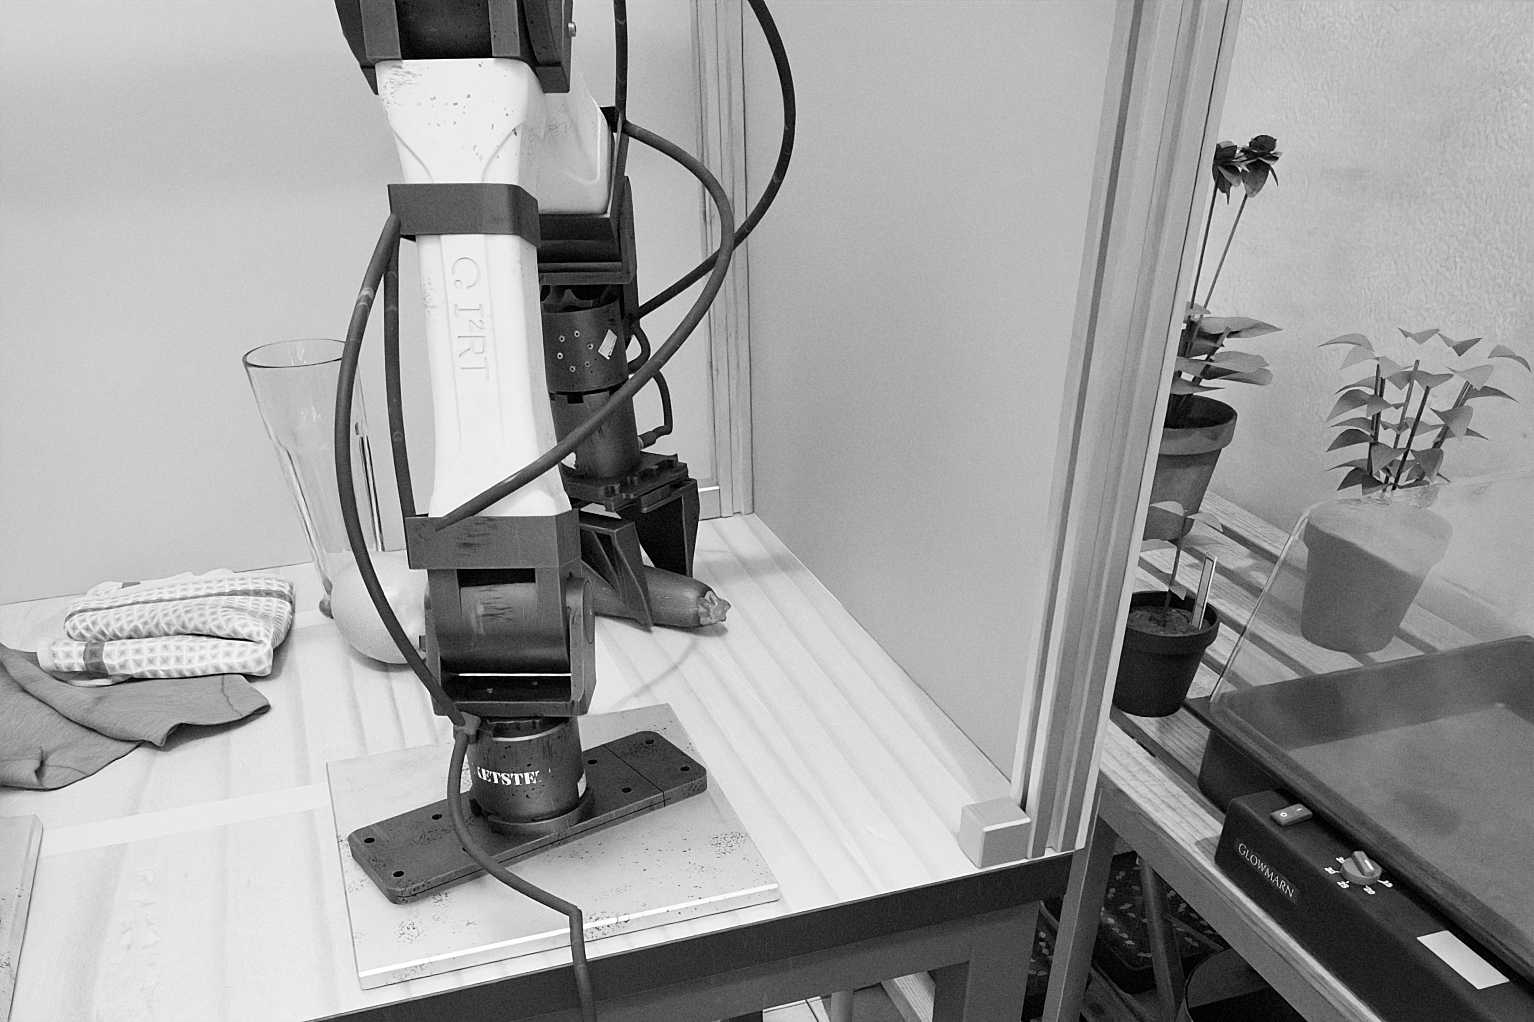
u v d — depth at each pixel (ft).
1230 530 4.486
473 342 1.858
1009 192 1.984
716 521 3.554
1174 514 4.328
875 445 2.690
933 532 2.521
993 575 2.324
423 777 2.434
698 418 3.466
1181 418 4.376
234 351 3.010
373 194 2.903
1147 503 1.855
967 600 2.448
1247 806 2.752
